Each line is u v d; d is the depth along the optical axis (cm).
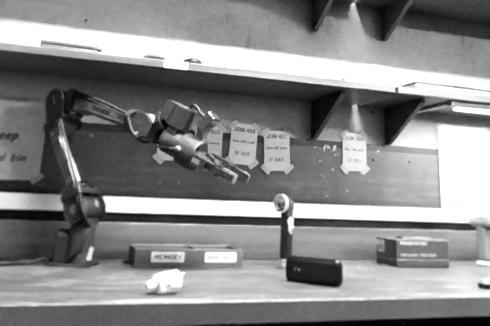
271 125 176.5
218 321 90.5
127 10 172.7
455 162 193.8
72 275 114.8
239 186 167.3
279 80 153.6
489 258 167.5
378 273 138.1
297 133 178.5
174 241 154.4
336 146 181.5
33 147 152.0
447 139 195.6
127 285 104.3
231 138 170.6
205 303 90.7
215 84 162.0
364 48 196.4
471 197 191.6
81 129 157.7
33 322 82.3
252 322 92.2
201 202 160.0
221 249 140.7
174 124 131.3
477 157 197.4
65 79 160.4
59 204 148.0
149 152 161.8
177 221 158.5
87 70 150.1
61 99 144.4
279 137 175.7
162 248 148.6
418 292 109.1
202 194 163.1
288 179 172.9
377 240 164.5
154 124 133.6
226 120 172.2
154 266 134.4
